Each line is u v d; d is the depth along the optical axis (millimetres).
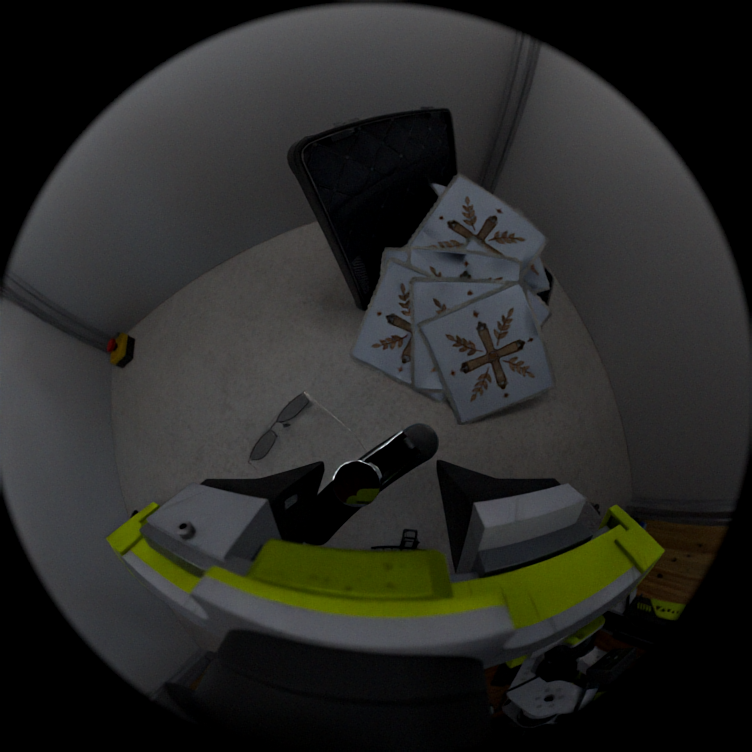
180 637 179
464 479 82
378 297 326
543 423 340
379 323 338
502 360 295
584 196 210
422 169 262
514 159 302
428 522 312
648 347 218
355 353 364
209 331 400
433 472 331
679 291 100
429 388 344
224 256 434
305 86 128
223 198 294
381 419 352
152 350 400
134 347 408
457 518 72
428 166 266
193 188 233
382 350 350
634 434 287
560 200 275
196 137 136
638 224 128
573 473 313
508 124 210
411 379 351
